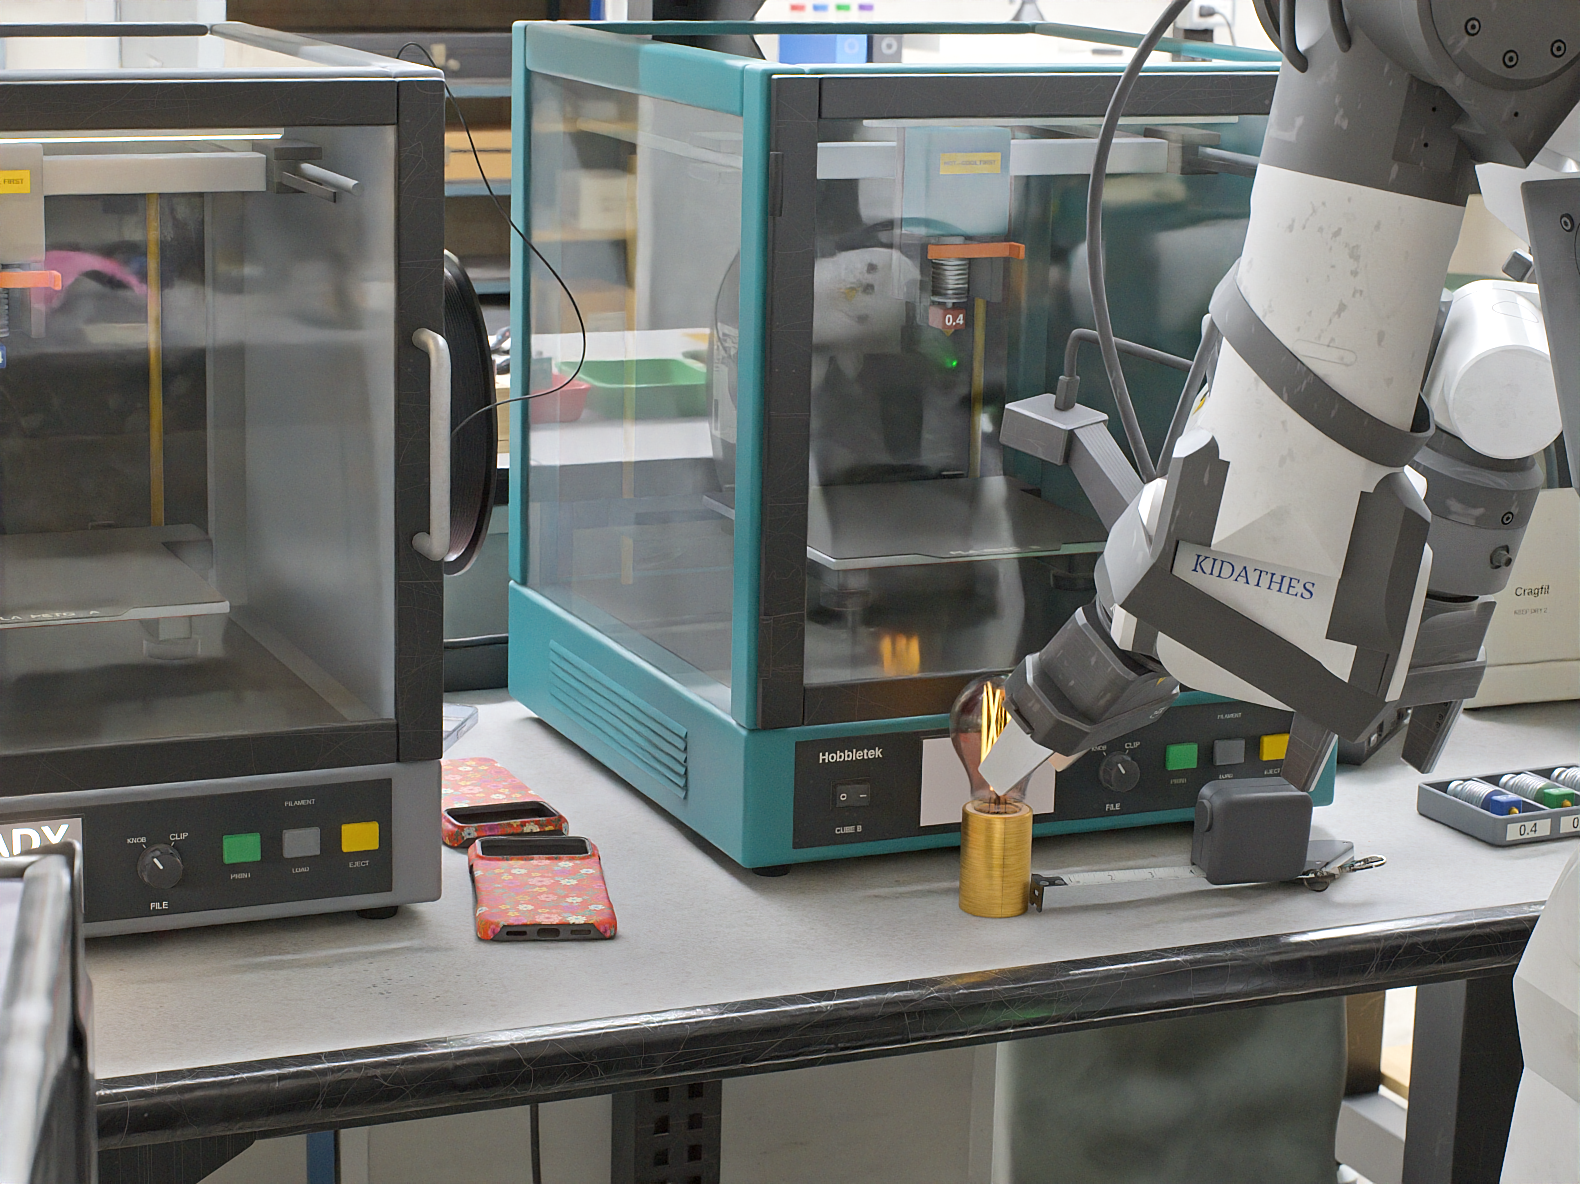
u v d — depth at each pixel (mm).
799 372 1878
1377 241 1405
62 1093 963
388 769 1844
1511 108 1365
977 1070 2728
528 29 2188
